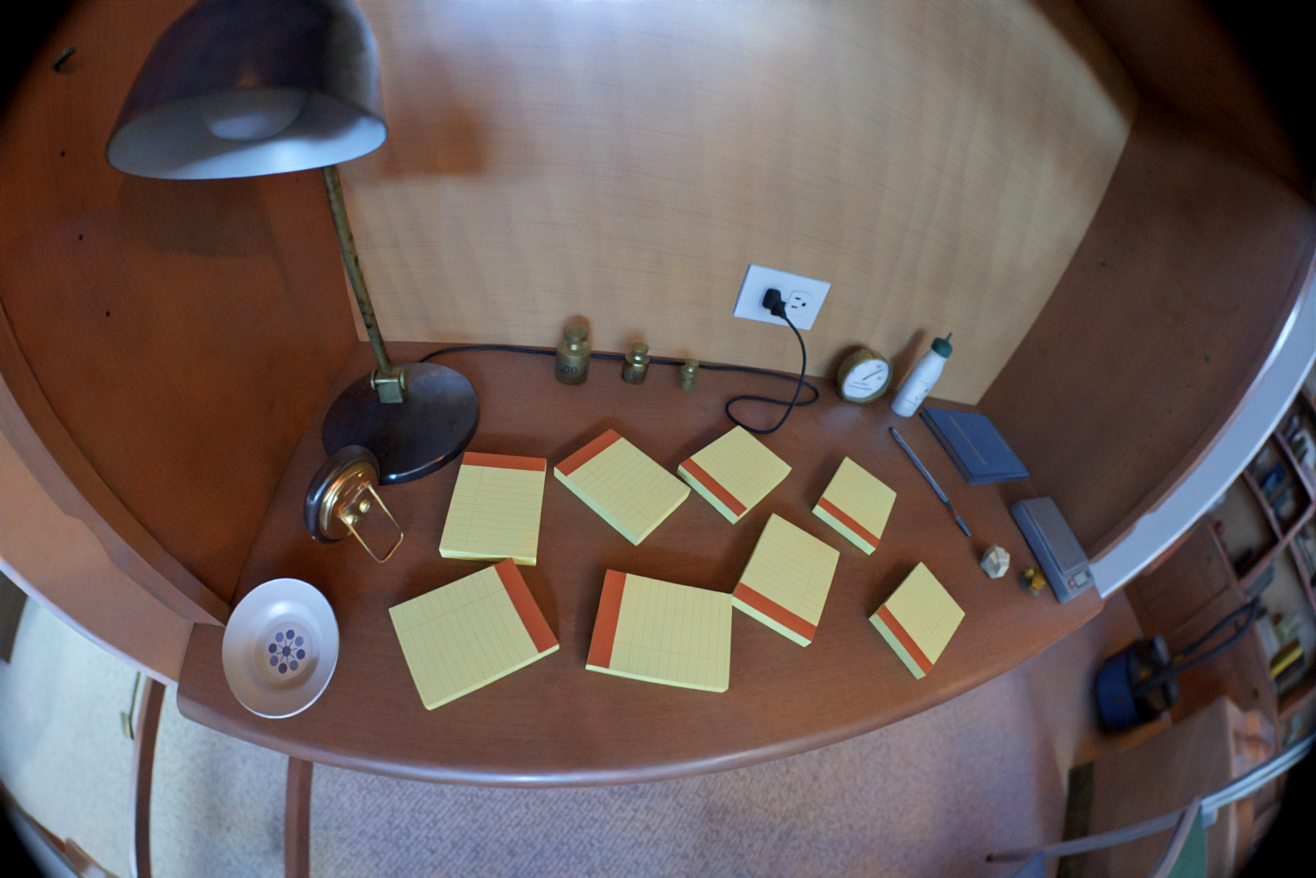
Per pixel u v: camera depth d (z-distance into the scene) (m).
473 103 0.292
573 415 0.440
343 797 0.598
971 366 0.604
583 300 0.473
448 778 0.203
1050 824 0.637
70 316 0.069
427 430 0.360
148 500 0.145
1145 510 0.319
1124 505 0.361
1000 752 0.864
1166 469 0.289
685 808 0.758
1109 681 0.892
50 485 0.066
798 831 0.730
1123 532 0.355
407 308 0.444
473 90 0.282
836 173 0.373
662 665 0.270
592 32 0.257
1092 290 0.399
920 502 0.453
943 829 0.705
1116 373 0.375
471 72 0.268
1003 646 0.326
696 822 0.737
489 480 0.348
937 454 0.533
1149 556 0.319
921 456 0.519
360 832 0.556
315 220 0.307
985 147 0.324
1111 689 0.860
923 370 0.520
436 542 0.312
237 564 0.239
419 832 0.603
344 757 0.188
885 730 0.930
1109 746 0.804
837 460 0.473
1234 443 0.177
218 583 0.211
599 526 0.354
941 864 0.627
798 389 0.476
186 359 0.175
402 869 0.529
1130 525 0.344
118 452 0.119
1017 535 0.450
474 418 0.391
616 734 0.243
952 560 0.398
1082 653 1.146
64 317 0.065
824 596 0.329
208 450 0.208
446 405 0.386
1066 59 0.193
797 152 0.356
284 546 0.271
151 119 0.059
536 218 0.392
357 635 0.245
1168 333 0.271
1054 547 0.406
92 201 0.060
